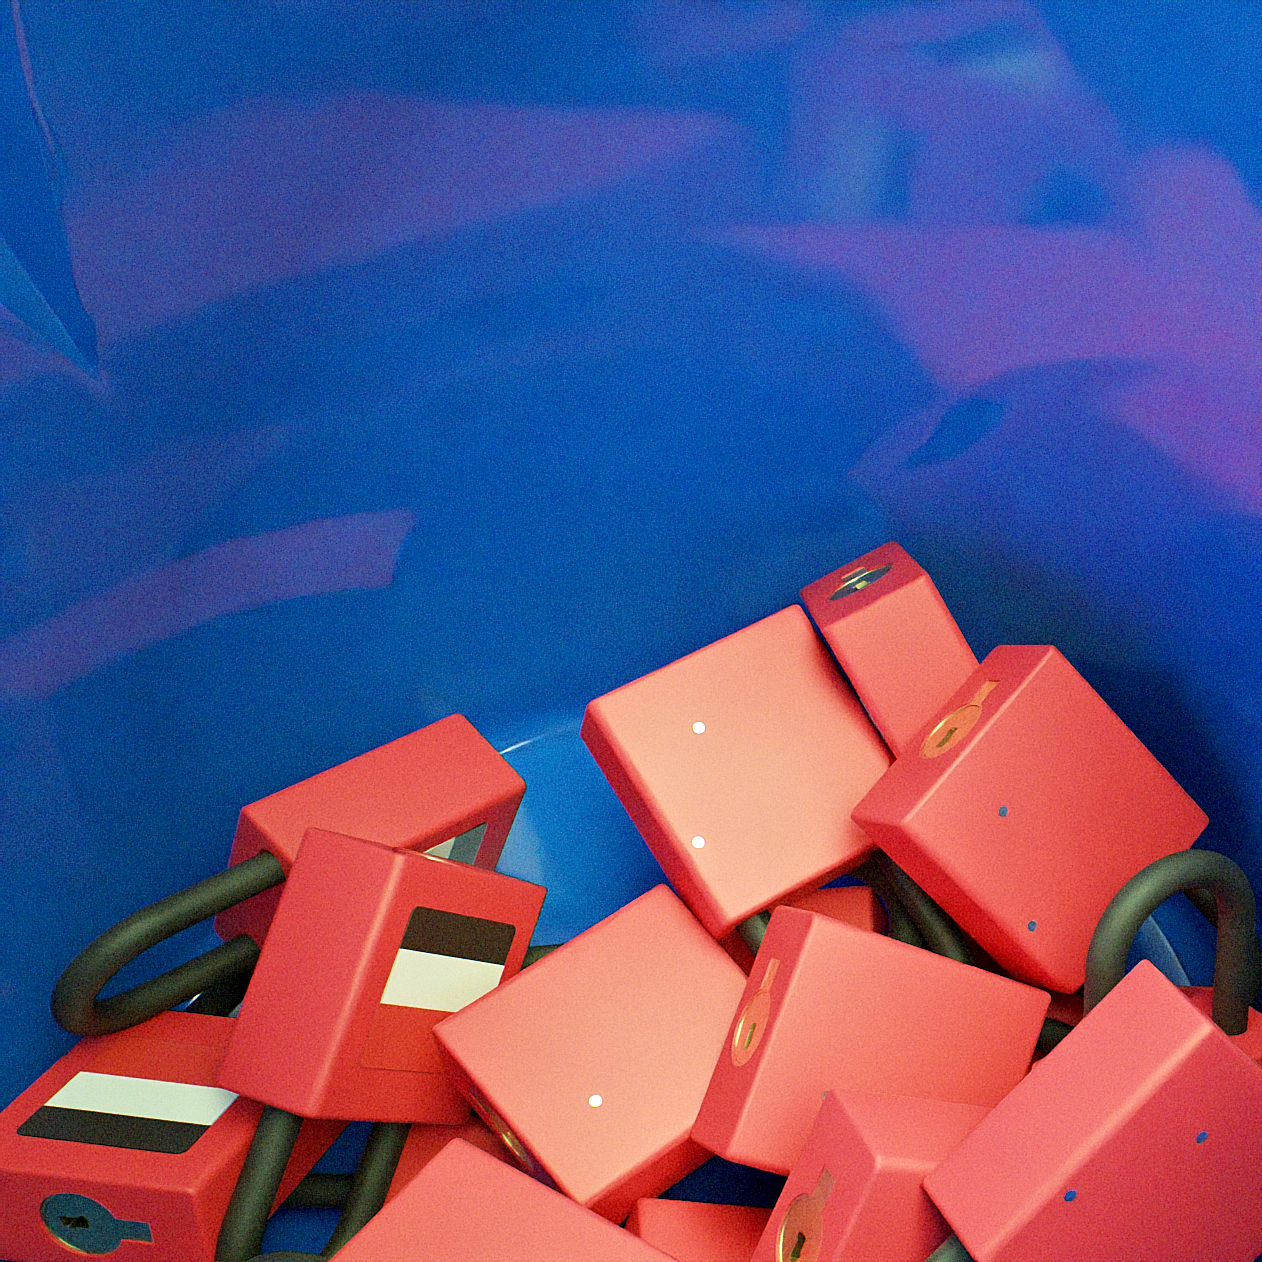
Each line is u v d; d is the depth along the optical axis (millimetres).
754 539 390
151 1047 356
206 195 295
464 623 394
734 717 350
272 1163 333
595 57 293
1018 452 347
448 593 385
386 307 325
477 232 318
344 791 366
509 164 308
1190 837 354
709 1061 340
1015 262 309
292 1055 330
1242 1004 337
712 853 343
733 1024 335
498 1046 334
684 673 349
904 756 343
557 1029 337
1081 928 343
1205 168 271
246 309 314
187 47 277
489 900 354
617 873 418
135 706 353
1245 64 253
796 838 348
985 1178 278
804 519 383
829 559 393
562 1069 334
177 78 280
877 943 328
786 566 397
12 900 347
